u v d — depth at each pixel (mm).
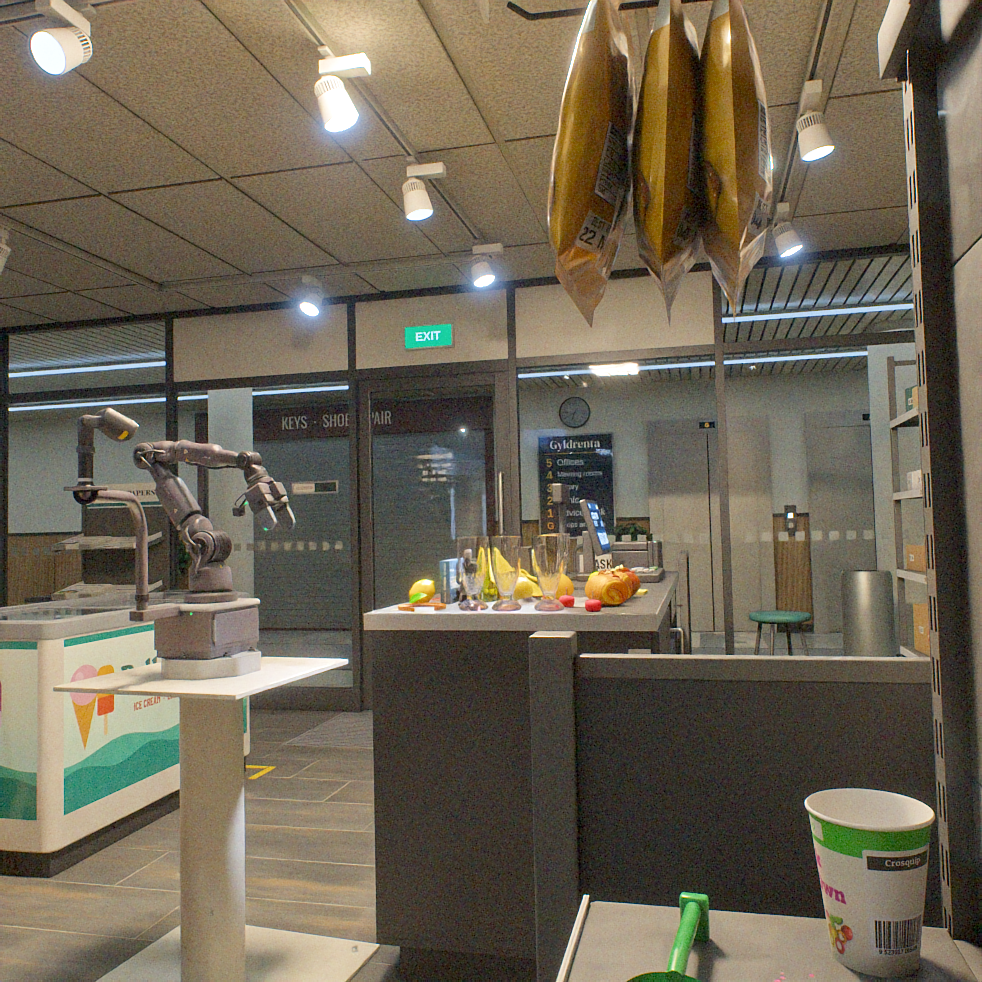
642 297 5055
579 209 565
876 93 3039
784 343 4837
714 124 547
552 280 5166
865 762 913
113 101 2969
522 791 2052
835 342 4774
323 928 2428
